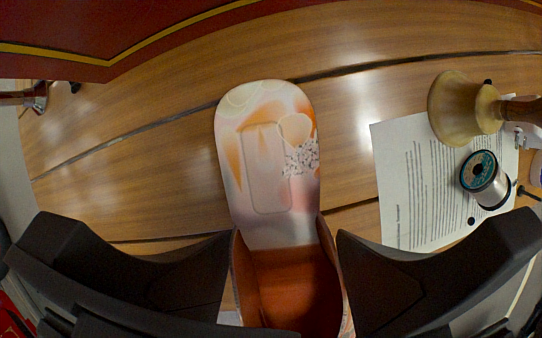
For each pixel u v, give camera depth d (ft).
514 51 0.537
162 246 0.750
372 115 0.620
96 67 0.486
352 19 0.570
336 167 0.654
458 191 0.642
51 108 0.682
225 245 0.388
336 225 0.689
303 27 0.585
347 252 0.360
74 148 0.706
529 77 0.522
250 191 0.385
